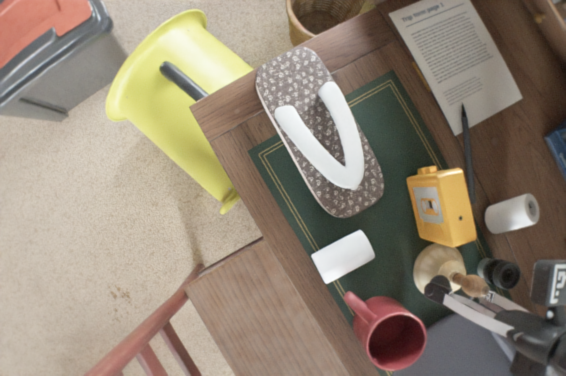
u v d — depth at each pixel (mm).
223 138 624
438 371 627
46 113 1205
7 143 1352
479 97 639
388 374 630
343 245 591
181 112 1000
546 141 640
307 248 627
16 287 1348
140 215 1371
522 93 644
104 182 1367
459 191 507
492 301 547
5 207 1349
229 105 625
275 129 627
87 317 1359
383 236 631
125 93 1027
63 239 1359
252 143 625
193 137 1012
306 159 600
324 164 573
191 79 930
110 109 1082
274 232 626
